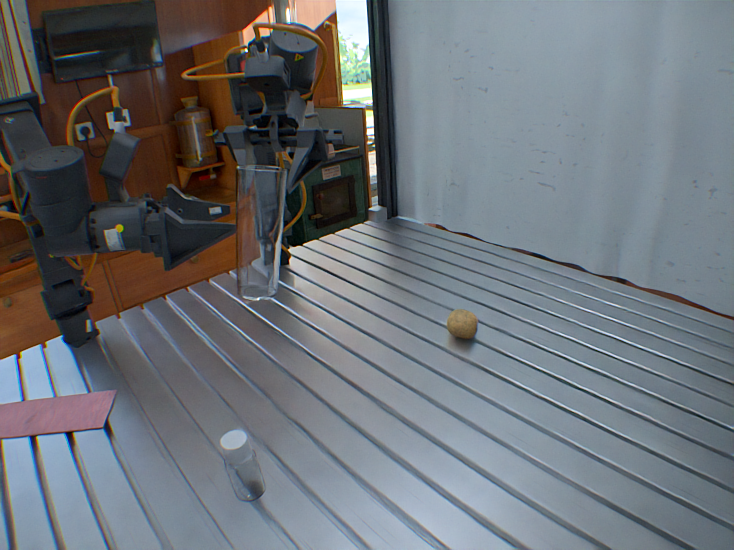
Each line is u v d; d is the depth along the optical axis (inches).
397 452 20.26
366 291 35.40
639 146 29.58
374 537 16.34
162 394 24.64
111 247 17.78
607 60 28.98
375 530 16.62
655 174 29.31
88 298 28.67
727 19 22.27
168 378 25.98
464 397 23.35
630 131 29.45
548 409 22.01
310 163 22.55
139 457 20.28
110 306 59.93
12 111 20.71
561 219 36.14
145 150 73.20
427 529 16.52
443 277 36.17
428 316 30.95
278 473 19.42
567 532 15.73
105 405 23.64
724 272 27.55
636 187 30.88
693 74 24.97
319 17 87.81
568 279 34.60
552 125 34.05
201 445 21.04
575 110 31.96
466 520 16.75
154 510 17.52
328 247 43.33
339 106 87.49
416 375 25.27
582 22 28.97
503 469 18.89
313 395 24.90
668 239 30.24
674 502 16.11
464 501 17.57
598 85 30.23
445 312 31.28
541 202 37.30
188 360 28.08
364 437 21.84
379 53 41.91
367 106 252.24
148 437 21.53
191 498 18.69
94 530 16.38
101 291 58.46
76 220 16.60
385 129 45.39
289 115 21.33
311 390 24.80
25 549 15.18
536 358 25.89
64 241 16.75
